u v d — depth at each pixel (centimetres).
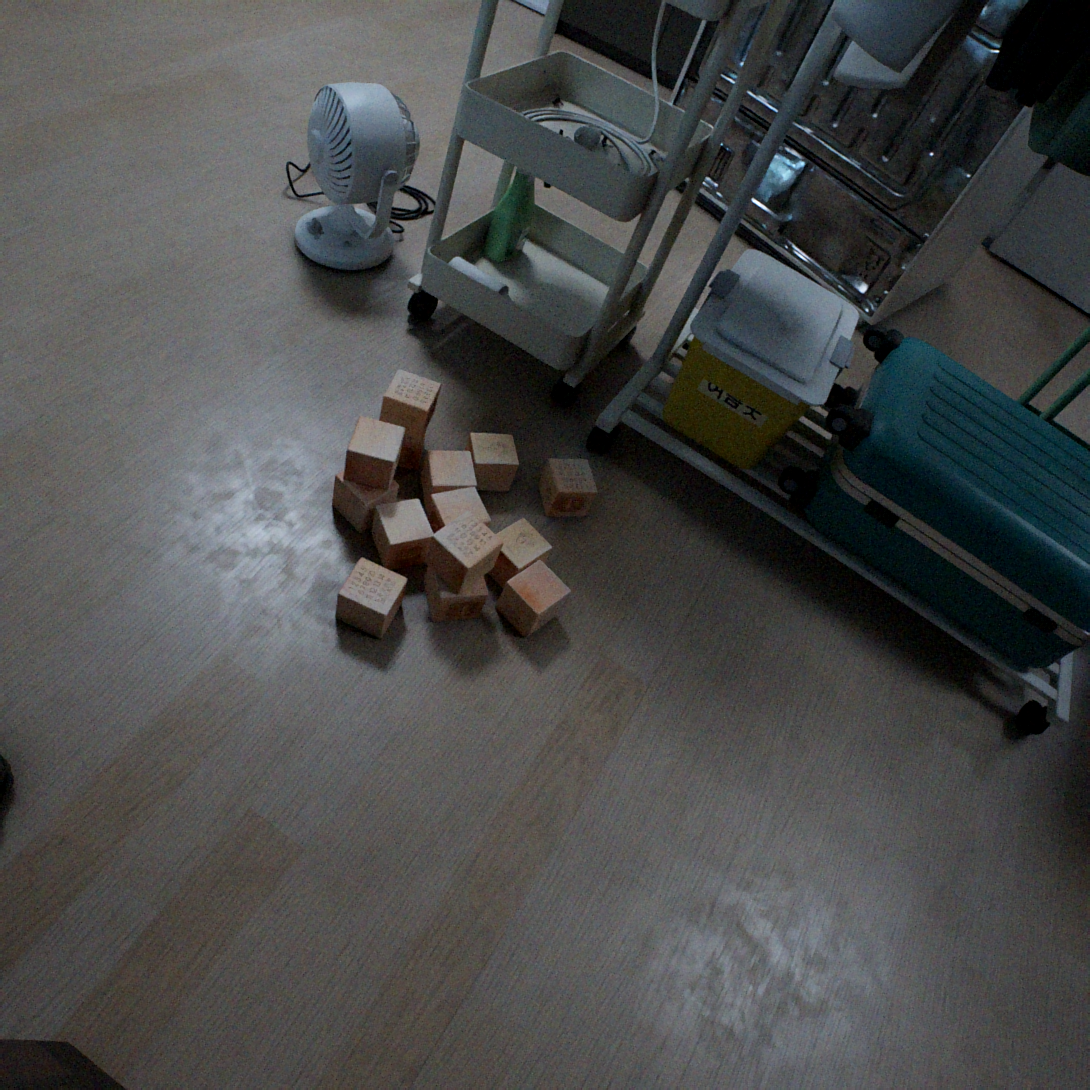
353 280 137.1
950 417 109.9
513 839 87.4
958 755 112.4
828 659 116.3
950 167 147.6
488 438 114.3
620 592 112.7
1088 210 215.6
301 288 132.1
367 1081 68.8
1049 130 72.1
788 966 86.7
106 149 141.6
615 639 107.7
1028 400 145.6
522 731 95.8
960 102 139.8
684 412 119.3
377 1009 72.9
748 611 117.4
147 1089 63.5
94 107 149.2
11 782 73.3
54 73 152.9
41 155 135.3
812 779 103.0
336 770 86.4
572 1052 75.3
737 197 107.2
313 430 114.3
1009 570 103.7
